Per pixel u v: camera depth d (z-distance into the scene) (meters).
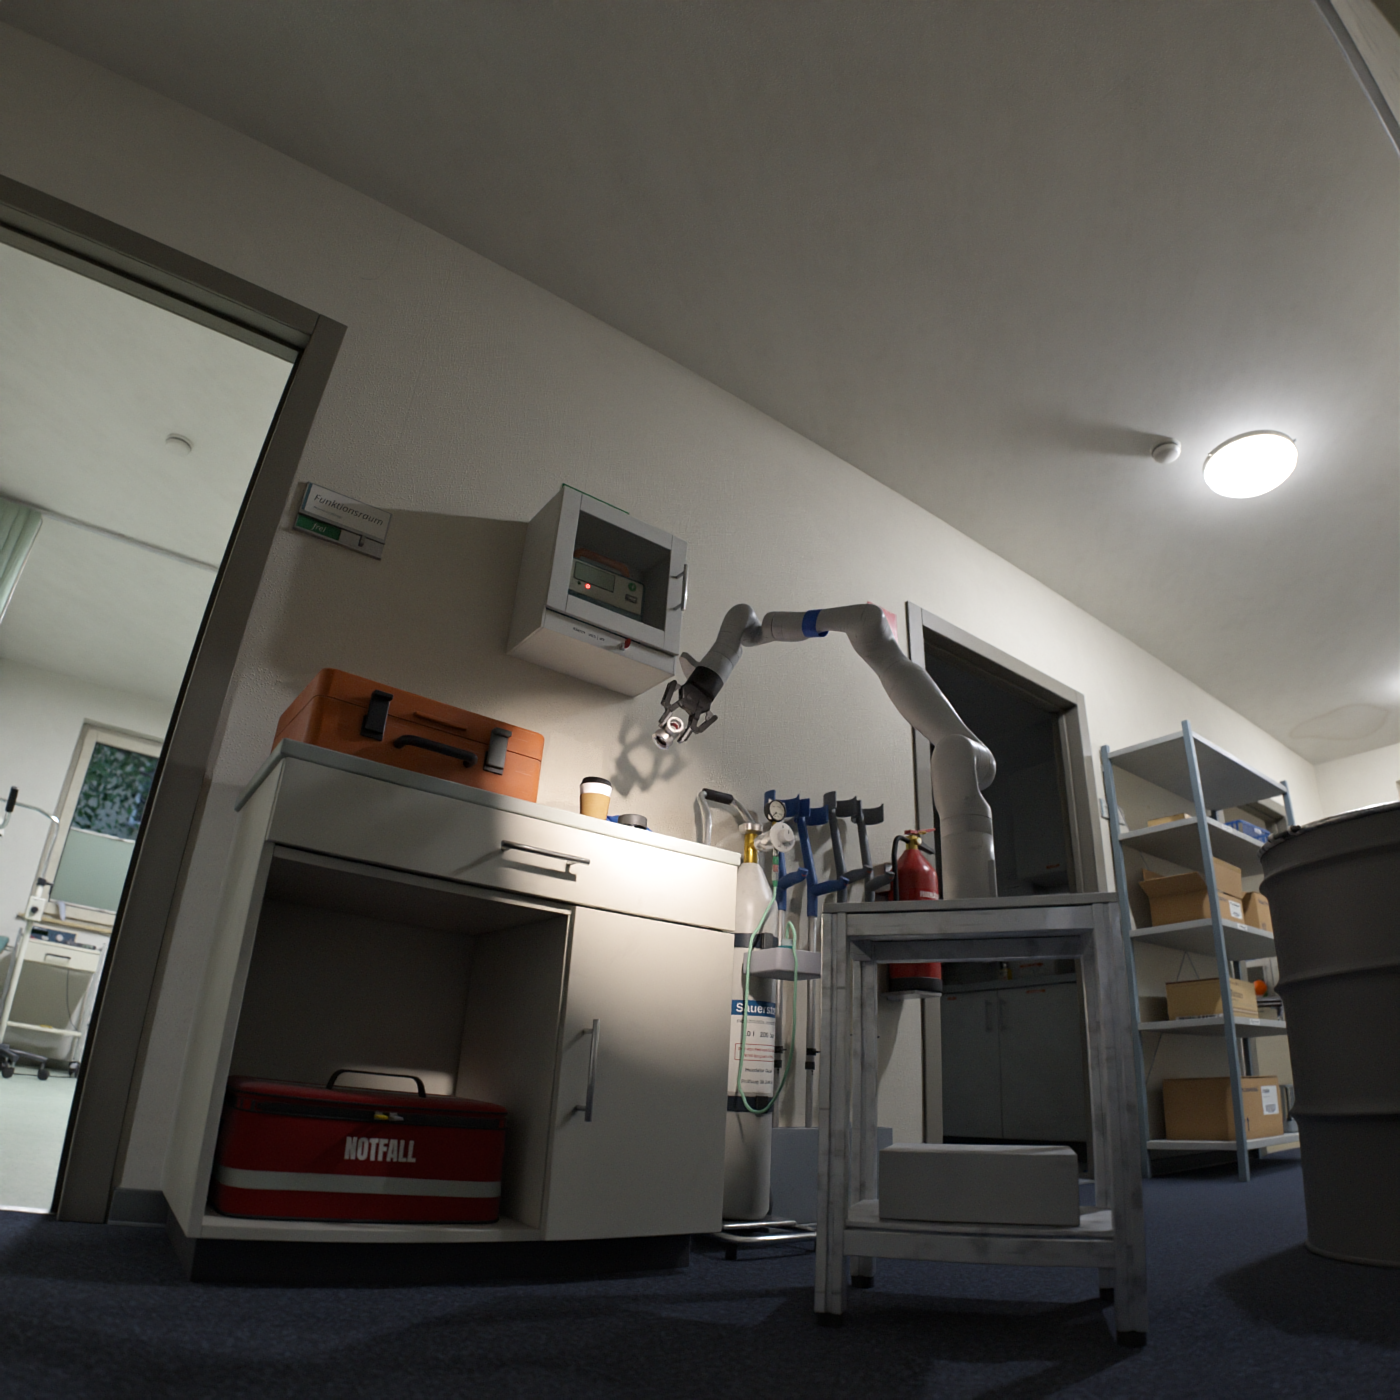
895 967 2.509
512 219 2.375
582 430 2.521
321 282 2.129
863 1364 0.970
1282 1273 1.351
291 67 1.943
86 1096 1.336
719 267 2.506
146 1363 0.747
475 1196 1.330
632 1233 1.399
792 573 2.890
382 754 1.454
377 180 2.256
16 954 4.502
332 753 1.361
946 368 2.816
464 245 2.461
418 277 2.326
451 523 2.157
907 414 3.031
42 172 1.743
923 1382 0.902
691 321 2.705
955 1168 1.217
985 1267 1.547
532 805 1.550
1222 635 4.286
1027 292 2.500
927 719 1.670
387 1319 1.027
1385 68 1.092
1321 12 1.267
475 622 2.114
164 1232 1.312
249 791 1.518
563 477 2.423
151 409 3.134
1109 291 2.462
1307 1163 1.567
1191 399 2.830
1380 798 5.434
